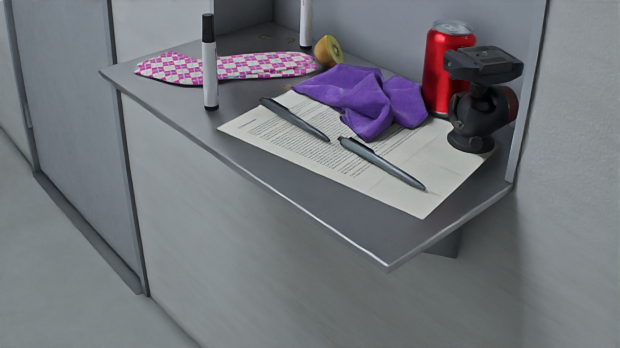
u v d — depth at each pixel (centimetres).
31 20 190.7
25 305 178.8
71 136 194.5
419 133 82.6
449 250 82.7
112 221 191.0
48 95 200.1
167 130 137.4
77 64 169.8
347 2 101.8
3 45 223.8
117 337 170.8
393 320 100.5
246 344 146.0
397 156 77.8
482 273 82.3
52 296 182.9
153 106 88.1
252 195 119.7
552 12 61.5
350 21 102.9
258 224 121.8
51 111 203.0
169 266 164.6
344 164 76.0
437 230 65.8
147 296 184.5
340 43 106.6
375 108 82.7
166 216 154.1
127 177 162.1
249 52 104.4
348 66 90.9
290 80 95.4
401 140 81.0
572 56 61.6
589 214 66.4
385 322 102.3
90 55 160.3
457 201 70.2
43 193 228.0
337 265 106.9
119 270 194.0
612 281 66.5
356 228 66.0
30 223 212.5
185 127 83.1
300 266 115.8
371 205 69.4
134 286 188.3
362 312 106.2
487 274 81.6
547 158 68.6
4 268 192.1
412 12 92.5
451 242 82.1
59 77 185.5
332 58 96.4
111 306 181.0
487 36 83.9
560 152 66.9
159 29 125.0
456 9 86.2
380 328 103.9
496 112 76.0
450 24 83.8
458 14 86.3
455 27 82.7
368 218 67.5
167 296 174.2
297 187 72.1
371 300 103.1
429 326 94.2
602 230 65.7
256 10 113.7
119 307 180.8
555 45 62.7
